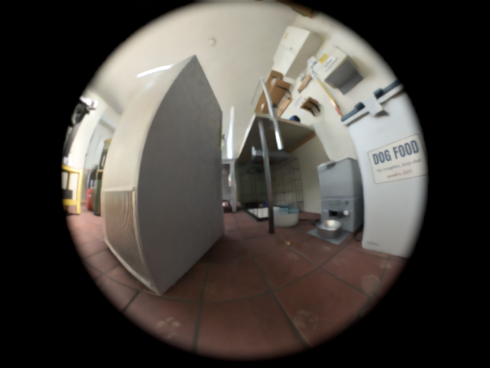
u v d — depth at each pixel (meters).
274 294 0.125
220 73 1.218
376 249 0.101
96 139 0.706
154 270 0.098
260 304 0.103
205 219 0.339
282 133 0.782
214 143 0.485
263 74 1.282
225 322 0.064
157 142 0.158
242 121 2.748
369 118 0.131
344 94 0.349
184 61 0.203
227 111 2.283
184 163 0.255
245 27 0.439
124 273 0.084
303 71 0.606
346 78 0.266
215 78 1.308
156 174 0.159
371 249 0.116
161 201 0.165
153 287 0.080
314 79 0.535
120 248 0.105
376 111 0.098
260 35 0.558
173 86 0.169
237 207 1.719
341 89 0.352
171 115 0.189
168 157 0.194
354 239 0.210
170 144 0.198
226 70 1.172
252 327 0.055
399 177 0.073
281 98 1.090
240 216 0.982
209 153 0.424
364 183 0.182
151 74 0.774
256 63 1.059
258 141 0.921
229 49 0.783
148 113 0.149
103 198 0.153
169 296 0.091
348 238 0.235
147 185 0.135
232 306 0.100
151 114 0.144
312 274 0.153
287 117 1.074
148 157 0.138
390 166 0.098
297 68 0.600
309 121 0.752
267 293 0.131
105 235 0.131
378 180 0.135
